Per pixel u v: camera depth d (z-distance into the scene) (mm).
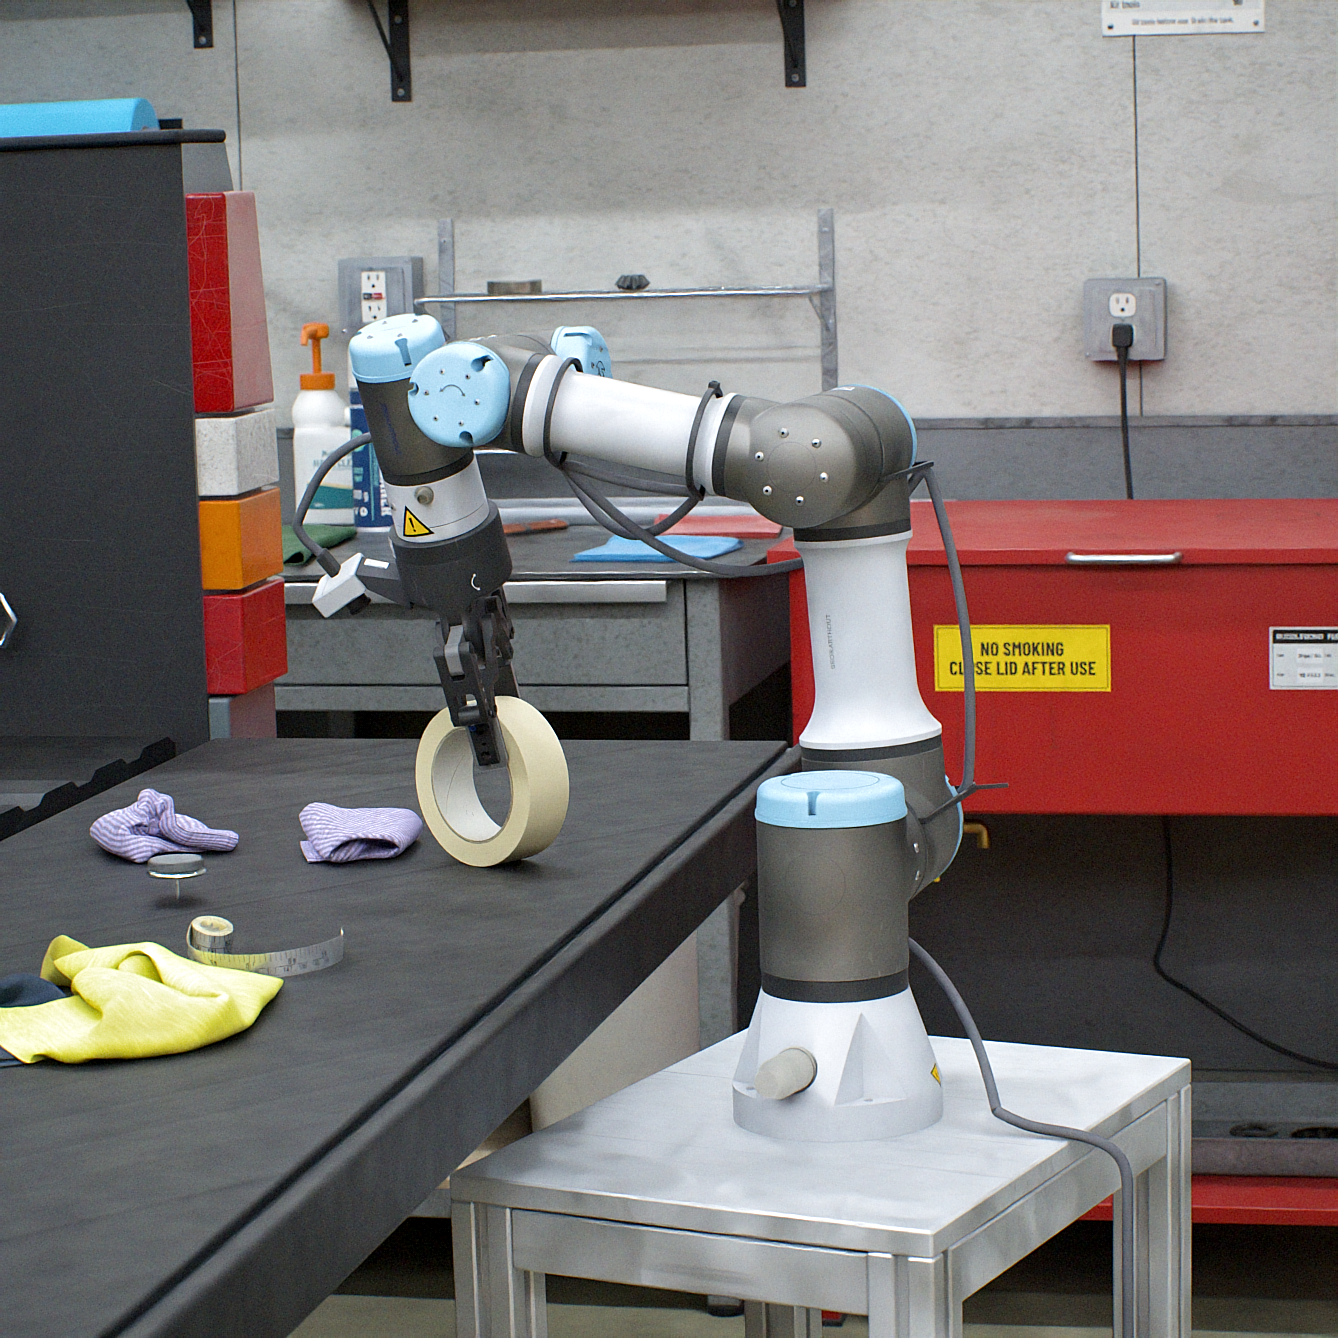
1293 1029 4809
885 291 4781
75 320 3077
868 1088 2170
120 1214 1674
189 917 2342
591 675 4269
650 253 4841
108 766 2961
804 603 4171
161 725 3114
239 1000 2033
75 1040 1958
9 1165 1762
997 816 4853
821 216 4781
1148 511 4460
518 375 2210
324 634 4333
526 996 2096
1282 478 4705
